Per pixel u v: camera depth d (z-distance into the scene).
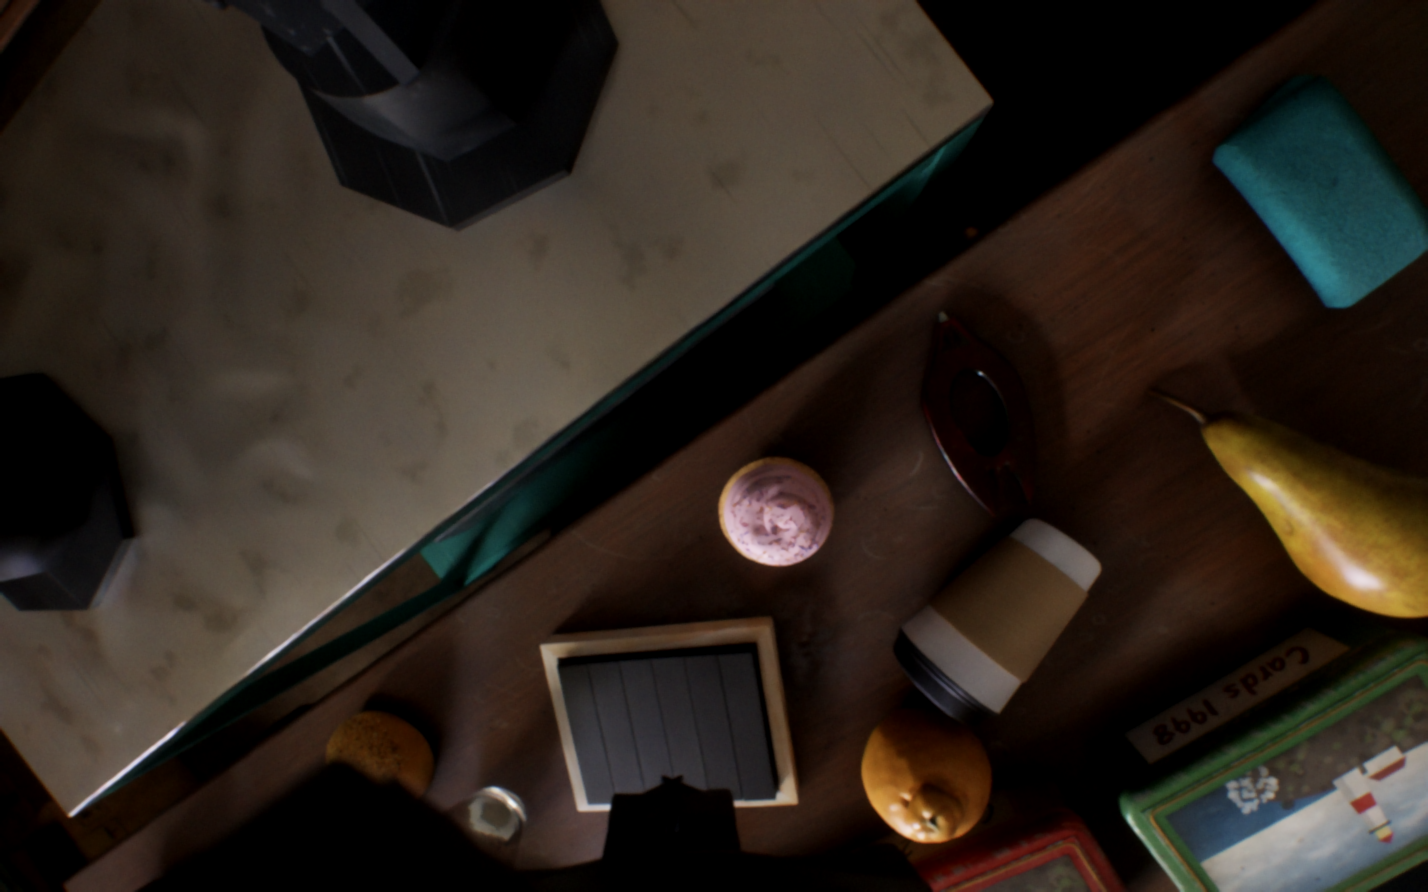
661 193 0.348
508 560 1.234
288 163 0.379
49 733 0.488
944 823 0.270
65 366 0.429
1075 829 0.292
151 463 0.429
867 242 0.653
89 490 0.430
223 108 0.381
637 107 0.343
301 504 0.414
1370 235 0.256
